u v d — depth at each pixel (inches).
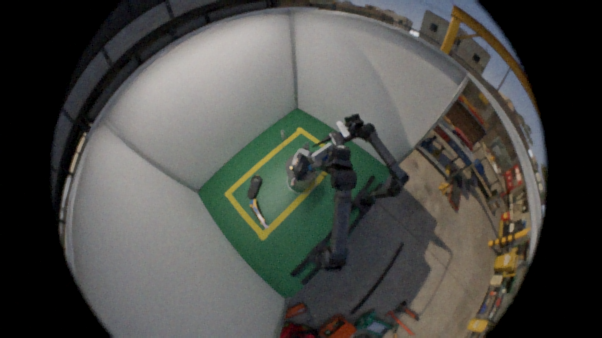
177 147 26.28
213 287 14.07
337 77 31.73
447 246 52.60
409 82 19.22
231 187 40.45
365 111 33.86
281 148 45.81
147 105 14.46
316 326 43.30
